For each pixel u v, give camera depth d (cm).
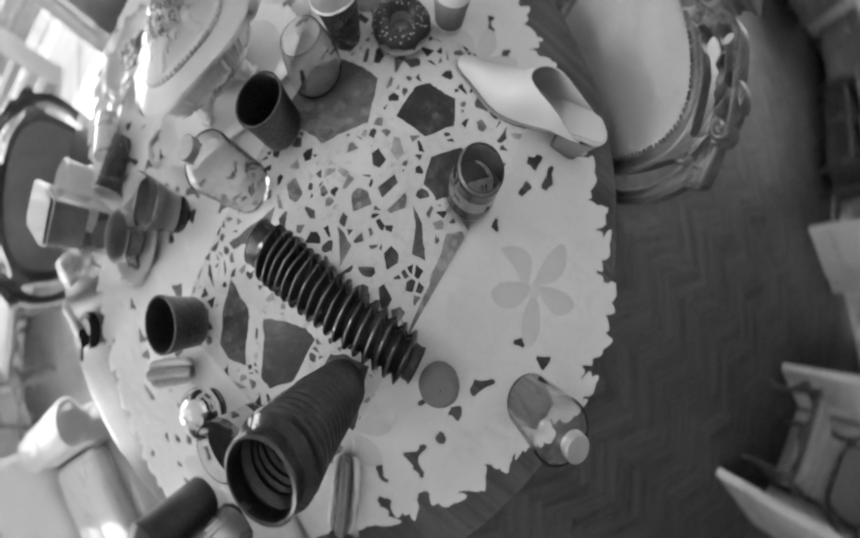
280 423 22.7
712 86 131.9
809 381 91.8
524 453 48.7
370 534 48.1
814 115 133.4
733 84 28.3
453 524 48.2
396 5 47.1
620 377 126.3
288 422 22.9
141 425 48.4
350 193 49.9
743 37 25.8
